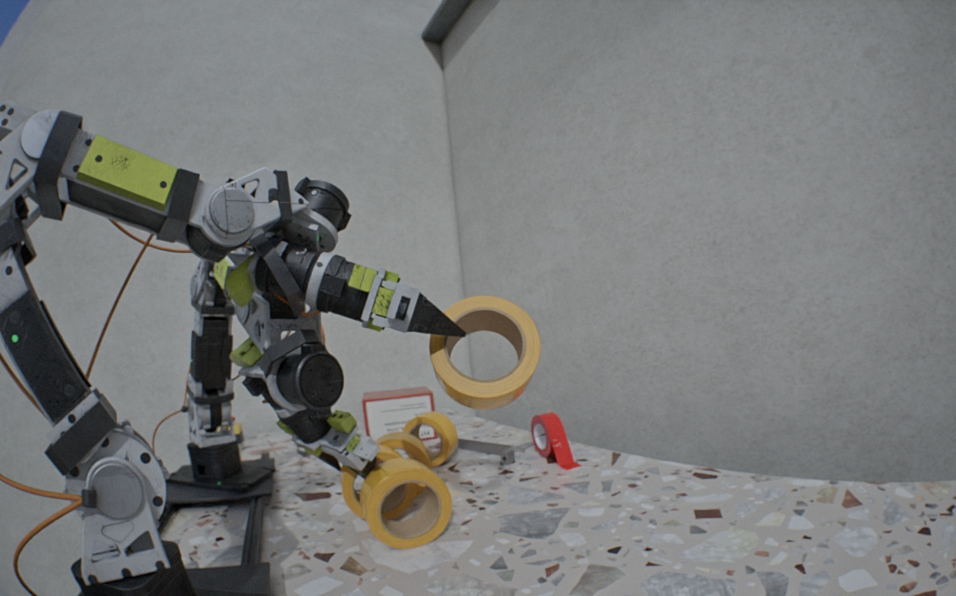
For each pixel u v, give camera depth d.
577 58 0.941
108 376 0.808
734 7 0.505
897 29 0.213
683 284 0.735
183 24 1.006
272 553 0.347
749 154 0.569
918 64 0.204
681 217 0.728
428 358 1.465
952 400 0.220
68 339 0.729
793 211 0.505
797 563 0.194
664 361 0.781
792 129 0.478
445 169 1.642
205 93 1.081
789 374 0.522
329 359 0.357
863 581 0.122
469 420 1.103
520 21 1.151
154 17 0.916
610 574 0.285
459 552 0.370
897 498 0.181
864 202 0.377
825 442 0.441
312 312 0.390
